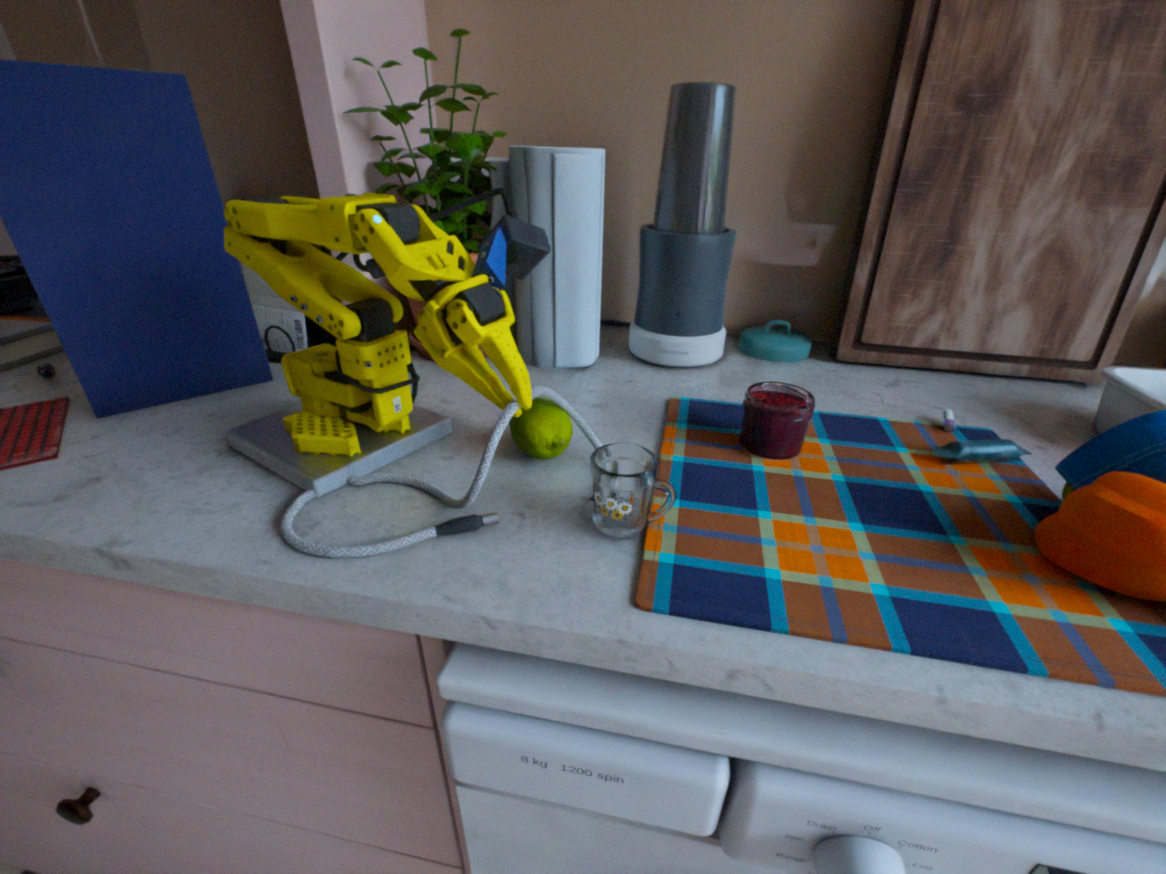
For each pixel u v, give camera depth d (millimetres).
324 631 422
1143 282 663
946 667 320
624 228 834
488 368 419
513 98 778
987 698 302
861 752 324
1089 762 323
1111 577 353
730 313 866
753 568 384
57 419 553
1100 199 642
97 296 528
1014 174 649
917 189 672
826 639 333
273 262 427
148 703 538
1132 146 619
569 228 633
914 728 339
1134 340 775
